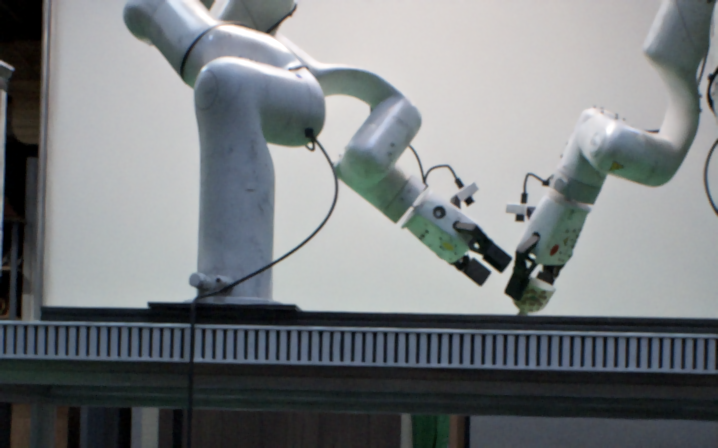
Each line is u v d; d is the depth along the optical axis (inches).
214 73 63.96
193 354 59.87
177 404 109.57
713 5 71.95
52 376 63.28
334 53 111.07
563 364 59.74
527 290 81.48
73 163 112.75
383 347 60.54
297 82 66.20
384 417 307.66
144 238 112.12
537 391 61.38
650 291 108.57
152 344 61.35
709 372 59.16
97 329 61.65
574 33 109.46
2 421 215.86
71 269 112.60
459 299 109.84
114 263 112.30
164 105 112.19
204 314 62.82
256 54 68.25
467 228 78.81
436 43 110.38
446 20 110.35
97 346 61.64
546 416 107.06
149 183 112.17
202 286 62.78
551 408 107.41
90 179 112.60
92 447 306.97
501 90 109.87
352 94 79.41
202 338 61.24
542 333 59.80
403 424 307.68
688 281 108.34
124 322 63.12
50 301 112.70
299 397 108.74
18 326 61.84
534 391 61.39
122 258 112.25
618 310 108.76
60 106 112.93
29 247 520.85
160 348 61.39
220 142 64.07
